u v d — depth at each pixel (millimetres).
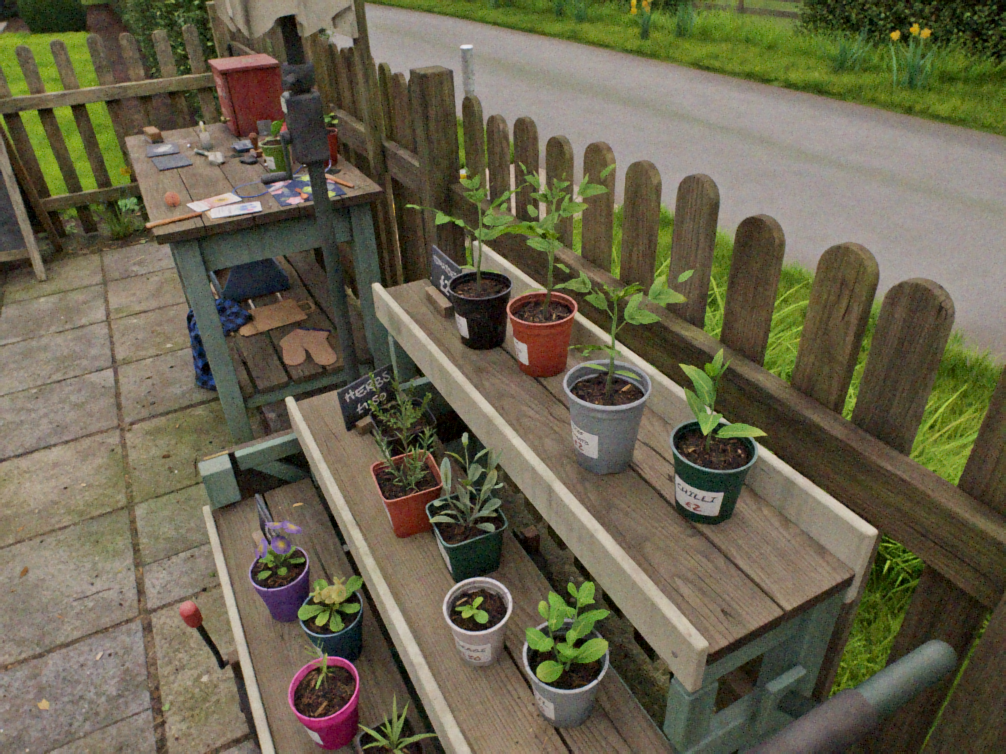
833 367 868
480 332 1070
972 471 743
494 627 788
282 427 2397
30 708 1559
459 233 1776
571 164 1283
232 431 2128
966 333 2654
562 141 1272
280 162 2104
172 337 2962
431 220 1753
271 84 2488
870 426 843
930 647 537
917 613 860
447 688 812
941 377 2439
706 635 648
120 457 2298
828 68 7002
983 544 713
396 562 975
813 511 732
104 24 13936
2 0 15954
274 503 1349
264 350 2298
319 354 2245
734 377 976
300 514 1321
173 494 2134
